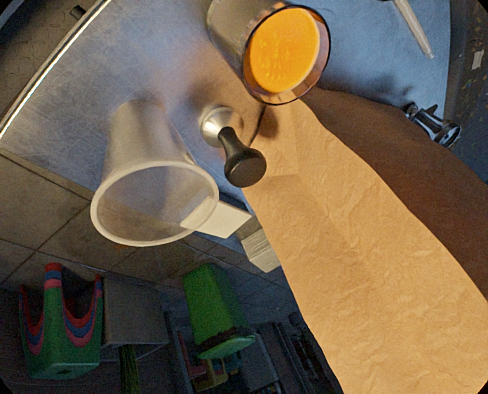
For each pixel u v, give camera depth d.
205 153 0.330
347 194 0.217
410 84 0.379
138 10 0.193
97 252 1.238
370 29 0.283
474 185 0.255
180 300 2.049
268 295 2.866
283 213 0.296
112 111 0.246
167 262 1.551
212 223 0.396
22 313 1.096
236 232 0.503
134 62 0.221
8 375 0.914
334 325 0.225
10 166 0.760
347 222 0.225
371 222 0.197
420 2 0.275
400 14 0.280
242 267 2.030
